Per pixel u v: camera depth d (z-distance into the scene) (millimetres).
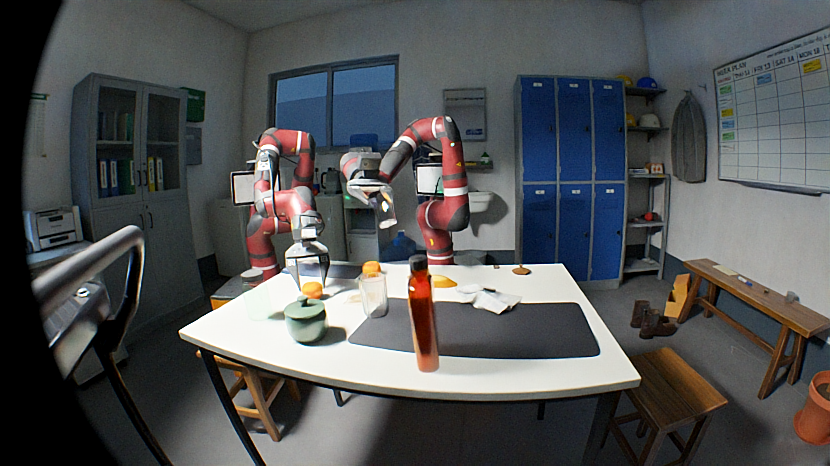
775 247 1195
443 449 929
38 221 521
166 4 1547
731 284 1290
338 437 932
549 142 2322
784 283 1090
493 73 2735
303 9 2563
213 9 2057
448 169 1280
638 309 1732
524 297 797
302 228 756
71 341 134
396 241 2415
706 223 1896
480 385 448
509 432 1019
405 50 2751
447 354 535
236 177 1156
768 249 1250
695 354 1330
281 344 519
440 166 1478
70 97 838
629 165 2747
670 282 2356
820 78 806
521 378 461
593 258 2386
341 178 2892
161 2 1484
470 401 466
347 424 1017
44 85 595
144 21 1368
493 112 2768
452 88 2765
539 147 2329
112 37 1097
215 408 888
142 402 698
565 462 827
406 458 870
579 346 538
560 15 2647
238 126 2846
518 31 2685
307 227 764
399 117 2812
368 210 2600
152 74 1595
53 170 755
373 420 1065
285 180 2461
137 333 1139
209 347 460
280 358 471
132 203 1253
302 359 481
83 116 853
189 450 598
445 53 2737
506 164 2805
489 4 2671
